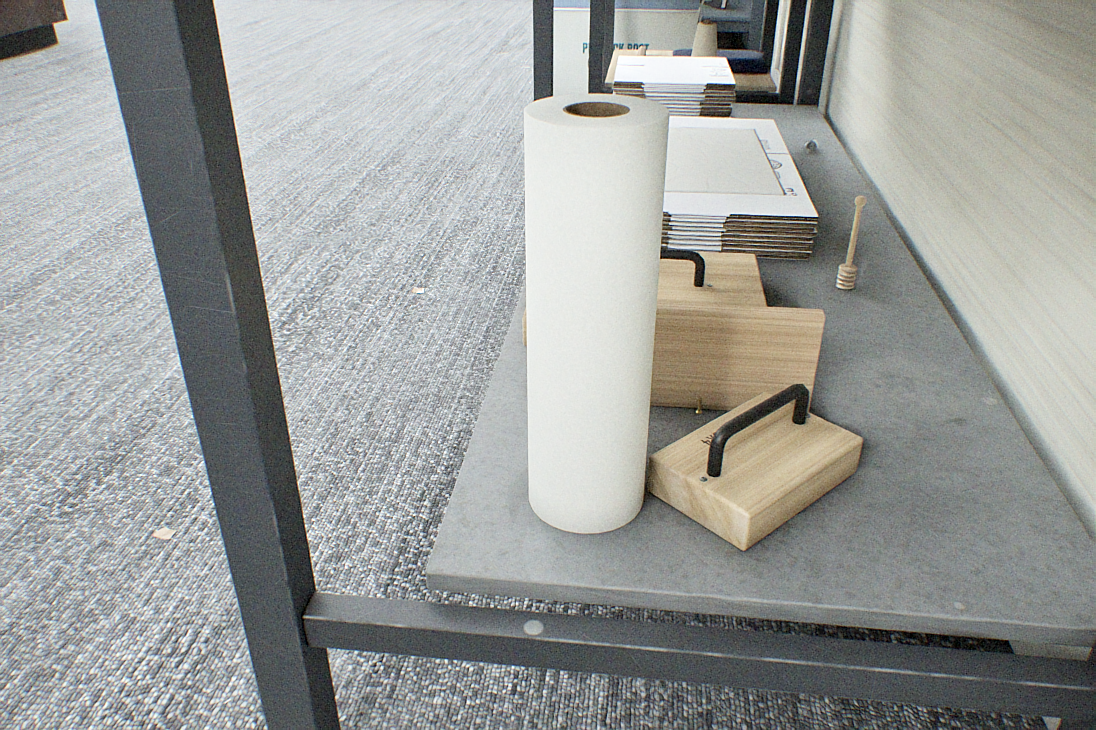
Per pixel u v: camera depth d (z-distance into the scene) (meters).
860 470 0.718
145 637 0.815
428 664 0.787
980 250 0.964
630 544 0.639
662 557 0.627
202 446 0.528
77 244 1.675
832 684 0.573
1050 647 0.745
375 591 0.867
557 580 0.607
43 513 0.973
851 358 0.882
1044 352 0.797
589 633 0.588
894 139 1.331
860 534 0.648
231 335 0.487
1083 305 0.732
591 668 0.593
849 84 1.660
